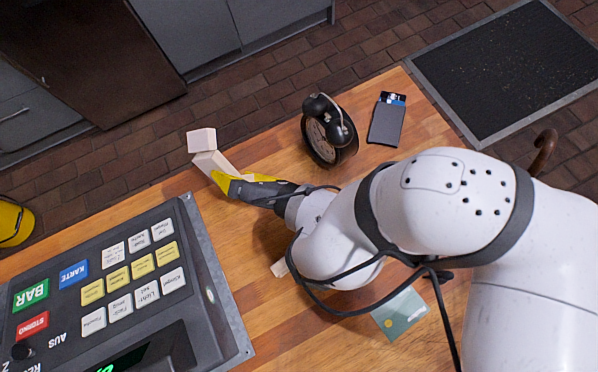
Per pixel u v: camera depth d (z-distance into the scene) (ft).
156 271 1.622
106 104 5.338
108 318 1.532
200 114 5.948
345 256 0.945
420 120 2.044
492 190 0.617
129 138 5.892
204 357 1.407
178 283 1.545
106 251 1.751
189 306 1.491
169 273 1.584
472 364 0.665
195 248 1.747
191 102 6.066
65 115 5.294
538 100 5.424
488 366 0.631
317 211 1.344
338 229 0.983
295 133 2.089
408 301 1.664
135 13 4.378
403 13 6.406
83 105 5.142
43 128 5.308
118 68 4.873
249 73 6.195
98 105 5.279
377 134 2.000
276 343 1.649
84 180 5.652
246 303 1.733
